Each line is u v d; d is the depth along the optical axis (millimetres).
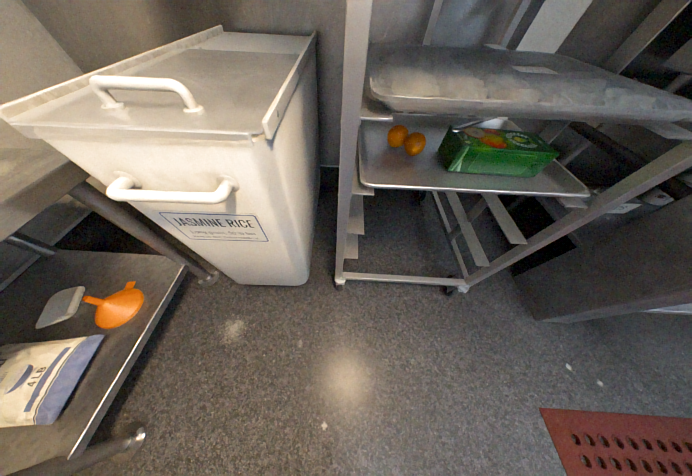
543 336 750
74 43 725
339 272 663
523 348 722
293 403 605
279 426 573
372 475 523
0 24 608
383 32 661
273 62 415
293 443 553
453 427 586
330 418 588
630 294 536
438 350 708
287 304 787
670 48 658
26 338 535
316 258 921
